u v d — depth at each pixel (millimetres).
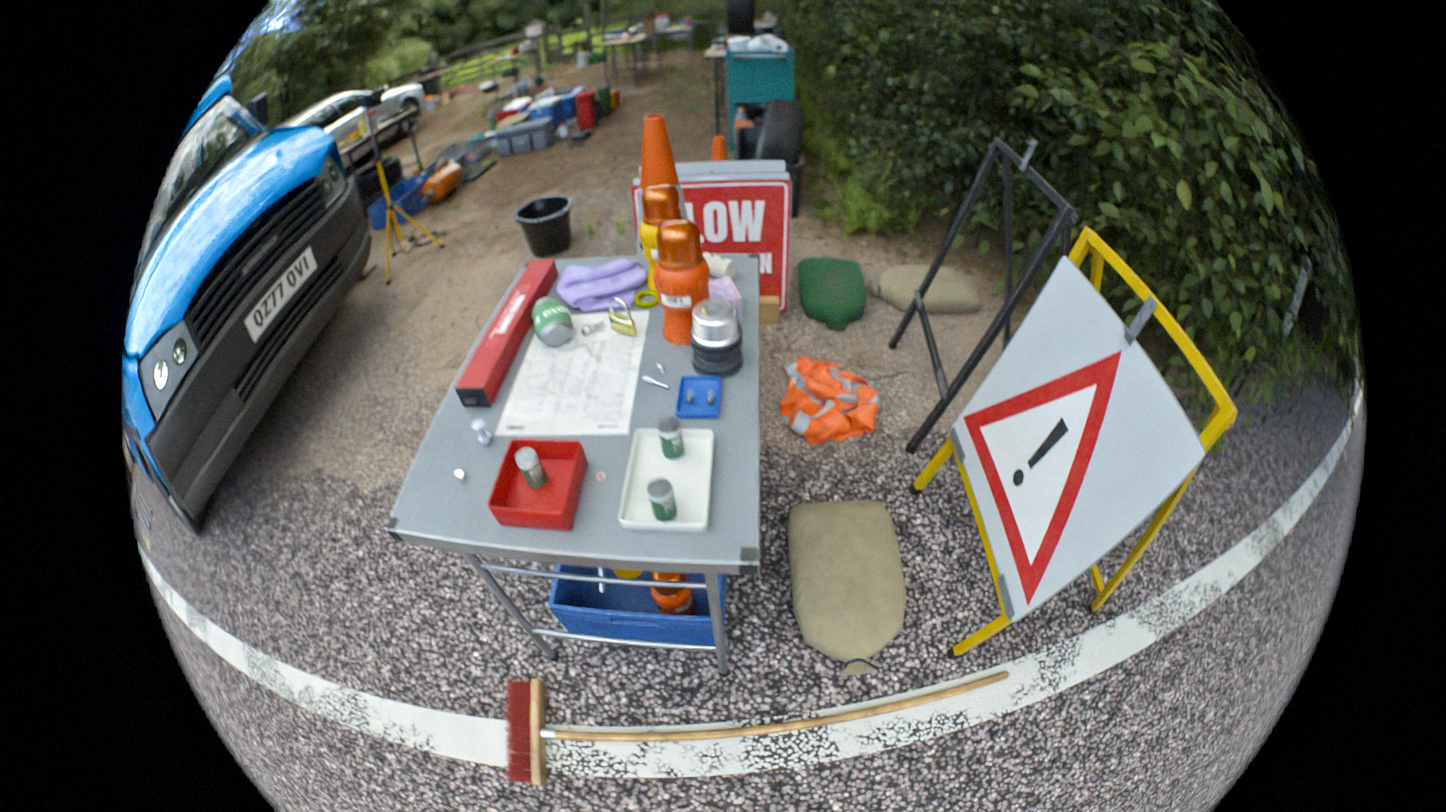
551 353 966
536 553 670
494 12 19626
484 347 912
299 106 6334
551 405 866
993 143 1405
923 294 1854
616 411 855
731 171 1988
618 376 916
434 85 9991
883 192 2610
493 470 764
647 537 687
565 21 20990
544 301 1004
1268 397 916
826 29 4191
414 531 674
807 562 1291
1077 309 940
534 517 665
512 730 993
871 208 2712
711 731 1042
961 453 1308
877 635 1155
